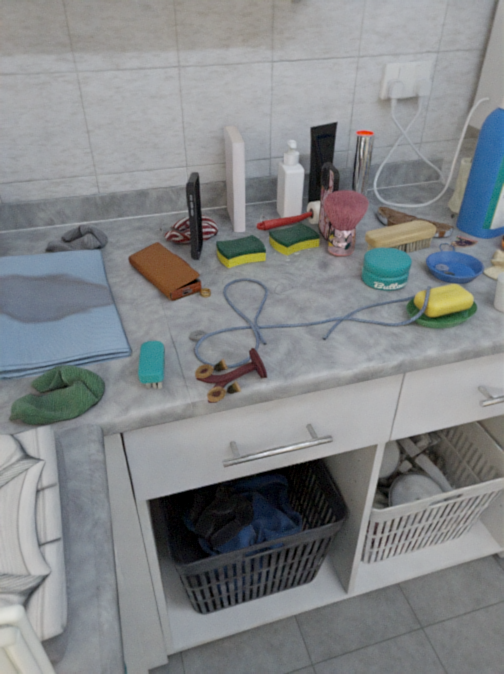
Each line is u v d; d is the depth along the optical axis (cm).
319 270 100.2
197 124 113.9
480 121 125.8
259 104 115.3
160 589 102.7
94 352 77.3
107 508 58.3
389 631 133.4
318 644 130.9
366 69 117.7
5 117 102.9
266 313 88.2
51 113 104.7
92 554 53.0
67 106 104.8
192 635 120.6
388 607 138.2
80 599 49.4
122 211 118.7
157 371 71.0
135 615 102.4
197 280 93.2
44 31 97.0
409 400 88.1
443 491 131.9
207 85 110.0
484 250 106.5
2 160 107.0
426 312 83.5
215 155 118.9
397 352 79.5
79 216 116.6
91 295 89.7
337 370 76.4
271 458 86.4
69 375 70.3
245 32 106.5
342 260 103.4
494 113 100.3
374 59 117.0
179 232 108.2
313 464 127.9
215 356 78.8
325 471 121.9
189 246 108.5
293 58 111.9
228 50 107.4
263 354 79.2
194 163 118.5
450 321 85.5
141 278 97.8
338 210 97.1
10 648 31.7
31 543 49.6
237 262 101.3
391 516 117.0
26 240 110.7
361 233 113.3
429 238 111.2
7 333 78.1
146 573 95.5
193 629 121.7
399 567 133.7
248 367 73.0
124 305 90.3
